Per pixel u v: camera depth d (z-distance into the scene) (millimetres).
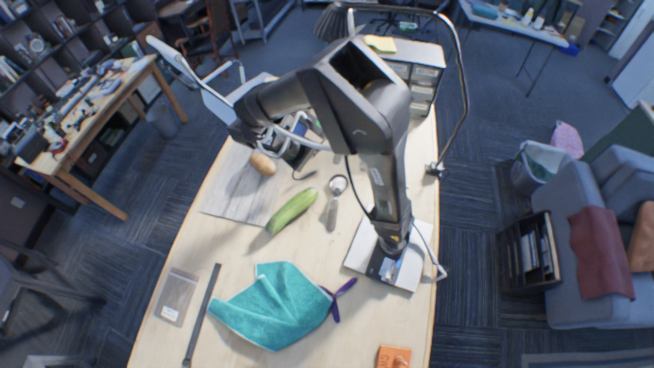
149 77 2237
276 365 448
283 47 2799
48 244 1485
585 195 918
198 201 668
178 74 2649
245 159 737
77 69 1473
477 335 1134
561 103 2176
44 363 721
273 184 684
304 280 541
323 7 3568
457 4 2935
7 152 1054
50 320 1151
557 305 946
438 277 574
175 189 1733
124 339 1146
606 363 899
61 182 1413
